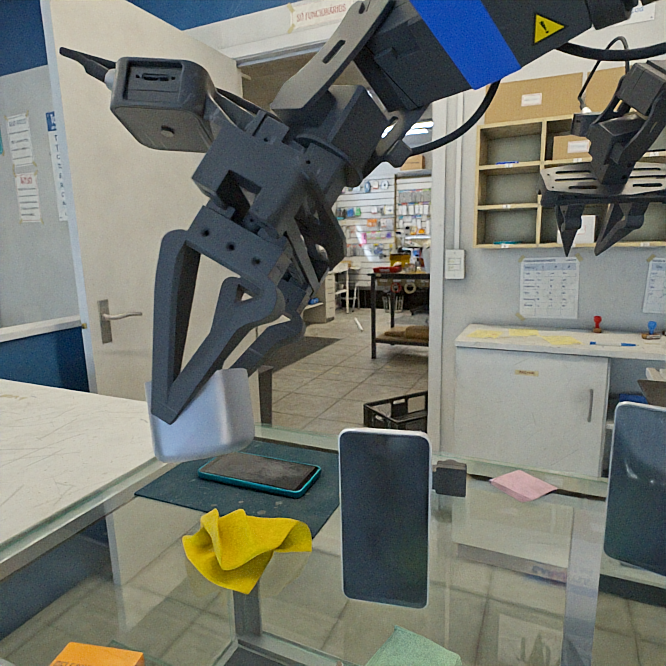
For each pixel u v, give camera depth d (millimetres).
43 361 1670
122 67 236
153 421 217
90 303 1627
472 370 1742
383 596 433
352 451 412
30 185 3035
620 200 564
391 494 412
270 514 576
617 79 1526
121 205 1722
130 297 1783
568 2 190
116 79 236
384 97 262
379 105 5440
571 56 1741
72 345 1767
